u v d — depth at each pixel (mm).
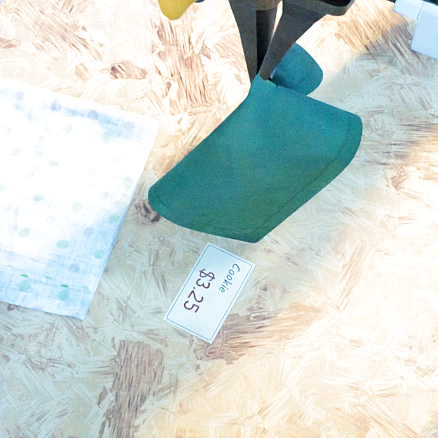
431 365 601
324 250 634
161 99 685
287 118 522
